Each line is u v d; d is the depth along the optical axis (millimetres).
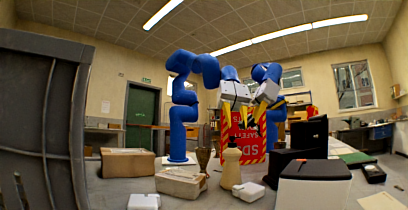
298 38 2793
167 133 2739
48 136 82
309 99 3294
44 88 83
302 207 164
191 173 414
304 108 3371
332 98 2811
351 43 2239
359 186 178
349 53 2425
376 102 1780
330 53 2878
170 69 836
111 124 2872
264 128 744
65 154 92
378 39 1476
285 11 2057
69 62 101
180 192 342
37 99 76
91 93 2743
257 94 538
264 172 534
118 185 360
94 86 2810
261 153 717
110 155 419
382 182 114
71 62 102
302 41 2872
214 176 532
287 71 3936
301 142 396
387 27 920
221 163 702
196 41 3392
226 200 324
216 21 2627
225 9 2268
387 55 1343
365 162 260
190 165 703
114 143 3049
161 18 2510
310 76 3320
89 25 2301
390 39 1000
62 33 2096
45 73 83
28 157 59
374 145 1651
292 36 2773
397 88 1048
